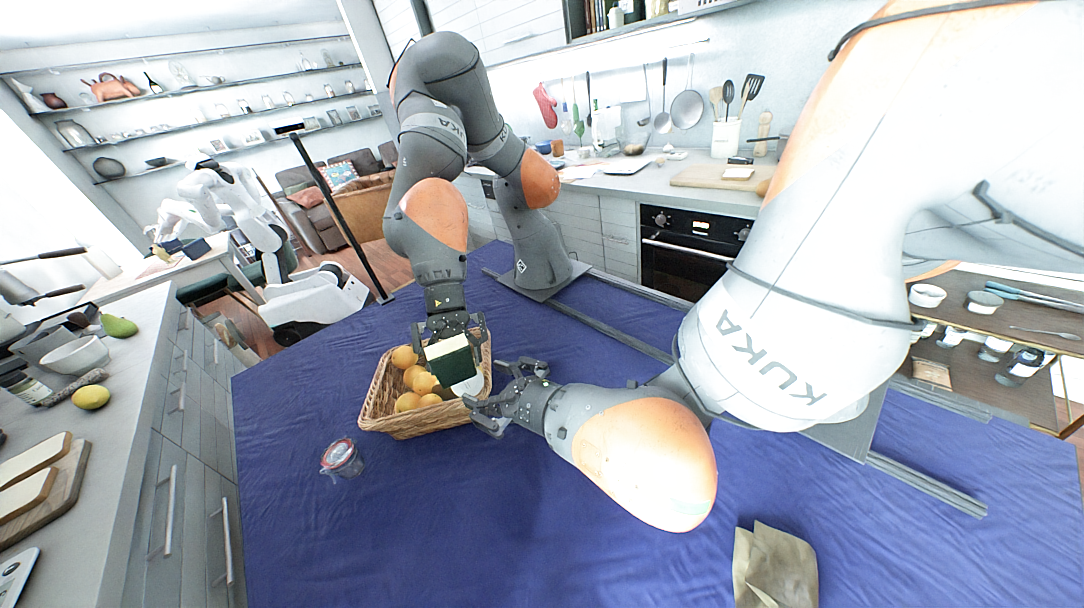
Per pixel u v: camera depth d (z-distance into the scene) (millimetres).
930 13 172
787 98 1420
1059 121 148
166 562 639
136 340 1090
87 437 738
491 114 834
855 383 222
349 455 731
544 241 1165
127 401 823
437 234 595
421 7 2275
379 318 1307
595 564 553
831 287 213
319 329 2438
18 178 2759
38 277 1818
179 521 734
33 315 1620
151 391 873
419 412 804
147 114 3634
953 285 1235
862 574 486
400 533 645
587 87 1996
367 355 1127
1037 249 189
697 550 545
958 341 1330
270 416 968
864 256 206
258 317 2909
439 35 694
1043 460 558
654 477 317
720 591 499
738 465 641
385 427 760
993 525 503
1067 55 142
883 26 190
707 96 1631
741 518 570
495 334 1100
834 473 601
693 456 315
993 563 470
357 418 905
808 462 623
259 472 816
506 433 788
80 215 3042
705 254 1286
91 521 560
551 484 673
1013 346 1314
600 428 367
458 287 627
